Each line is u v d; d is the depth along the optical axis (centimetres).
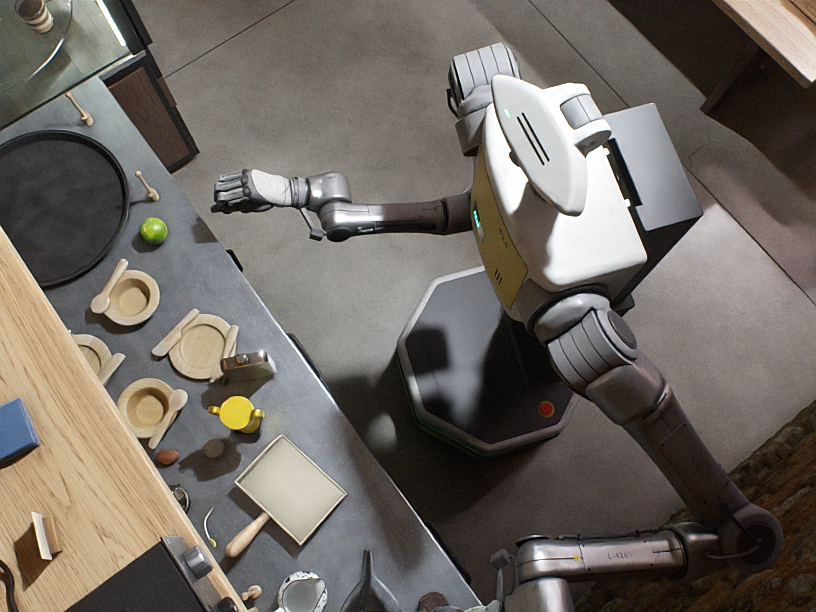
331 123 268.2
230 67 274.4
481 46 278.0
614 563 112.5
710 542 114.9
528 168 94.7
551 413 212.8
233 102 270.3
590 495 231.7
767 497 191.4
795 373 243.4
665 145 117.1
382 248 254.6
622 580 212.2
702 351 245.2
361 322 247.0
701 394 241.1
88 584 101.1
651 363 113.5
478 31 279.9
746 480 216.1
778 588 134.3
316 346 244.5
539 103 93.5
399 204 156.8
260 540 141.1
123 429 107.1
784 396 241.2
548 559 110.4
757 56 246.4
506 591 223.5
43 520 102.3
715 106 268.2
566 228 109.1
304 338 245.3
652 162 116.2
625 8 283.4
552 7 283.2
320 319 247.2
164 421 143.8
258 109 269.5
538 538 115.4
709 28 281.2
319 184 154.2
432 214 156.8
